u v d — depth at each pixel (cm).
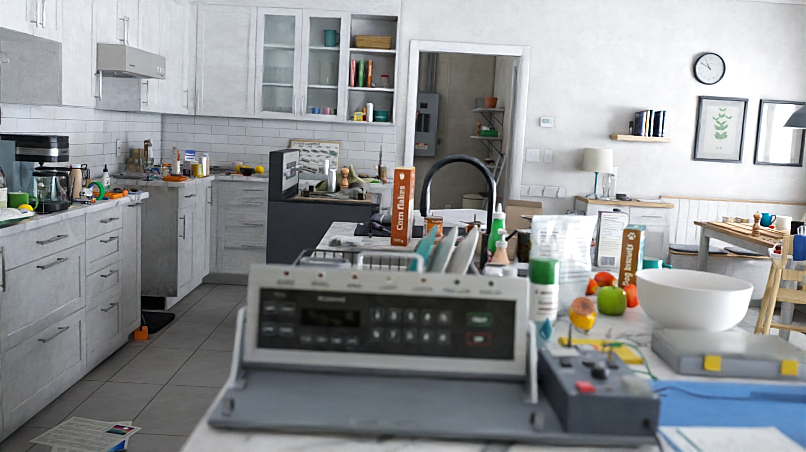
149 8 510.1
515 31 642.4
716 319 161.5
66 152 324.0
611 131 654.2
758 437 109.0
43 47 377.7
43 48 377.7
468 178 931.2
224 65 613.6
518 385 122.2
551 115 652.1
